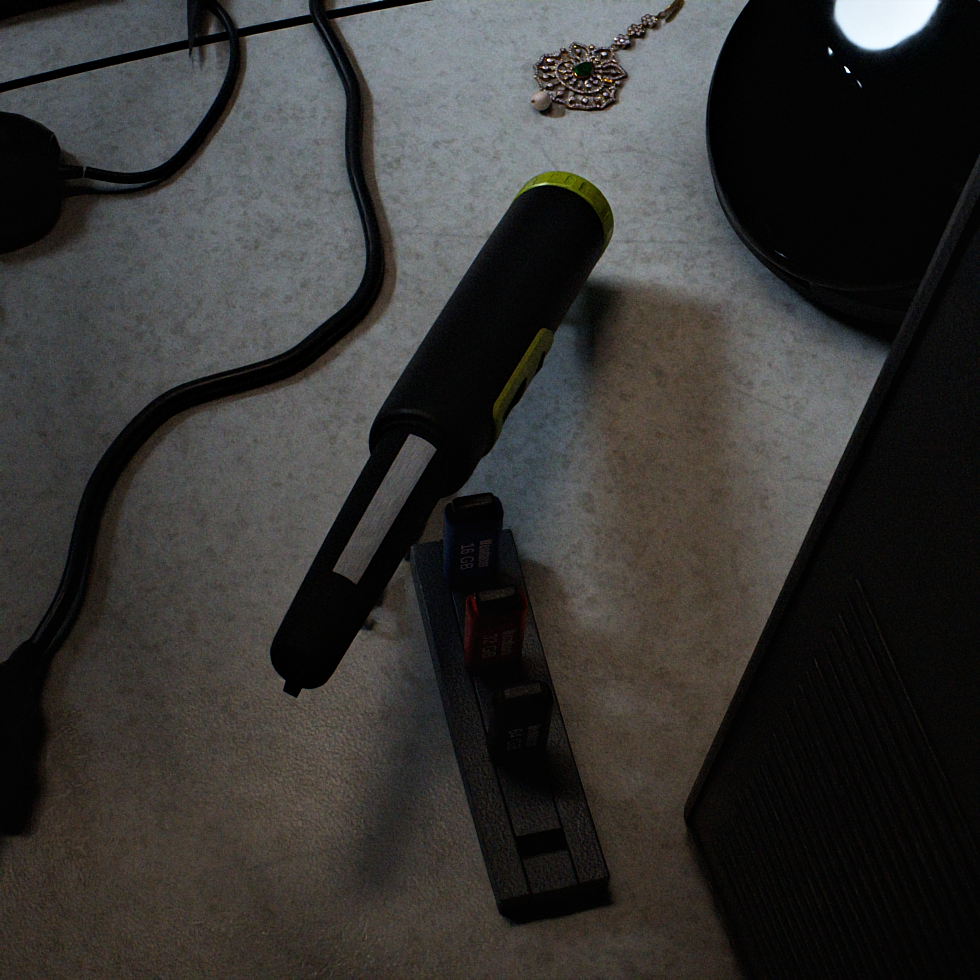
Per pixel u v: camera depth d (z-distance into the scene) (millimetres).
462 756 445
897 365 261
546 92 609
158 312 514
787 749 354
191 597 461
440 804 450
